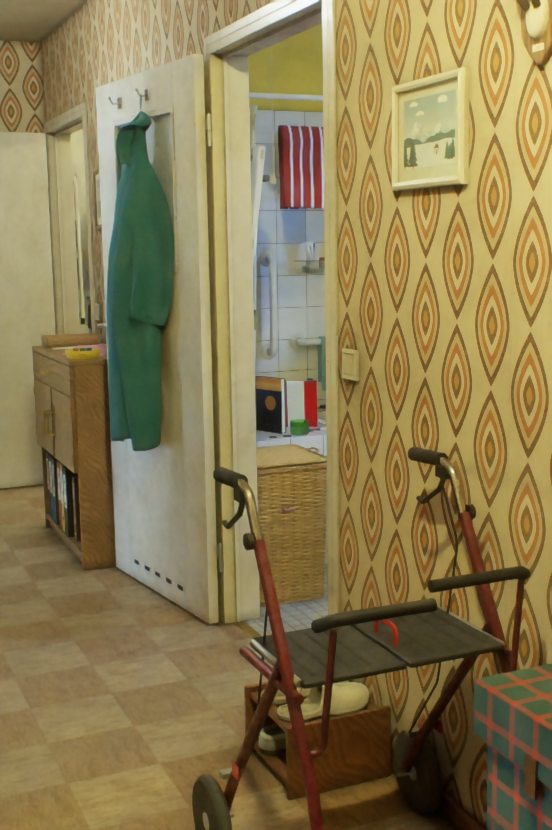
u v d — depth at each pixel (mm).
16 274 6017
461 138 2268
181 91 3674
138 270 3845
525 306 2139
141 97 3882
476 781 2448
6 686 3398
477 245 2275
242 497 2120
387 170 2596
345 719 2705
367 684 2916
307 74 5007
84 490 4556
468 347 2337
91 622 3961
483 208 2244
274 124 4973
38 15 5307
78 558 4776
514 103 2119
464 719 2474
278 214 5042
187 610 4045
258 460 4088
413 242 2512
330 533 3031
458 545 2438
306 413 4716
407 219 2529
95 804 2671
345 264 2837
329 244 2892
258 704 2128
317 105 5049
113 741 3008
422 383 2526
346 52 2739
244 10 3322
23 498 5934
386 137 2588
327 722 1930
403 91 2470
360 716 2722
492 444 2282
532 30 2006
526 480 2182
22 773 2835
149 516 4261
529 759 1643
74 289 6212
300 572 4138
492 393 2267
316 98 4350
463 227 2317
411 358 2563
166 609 4088
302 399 4707
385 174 2607
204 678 3433
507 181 2161
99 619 3992
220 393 3784
